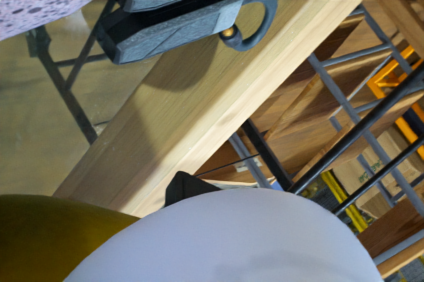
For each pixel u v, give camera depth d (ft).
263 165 11.825
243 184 11.284
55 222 0.681
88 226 0.694
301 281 0.248
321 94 9.329
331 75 8.861
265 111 11.485
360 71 9.429
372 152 15.338
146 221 0.301
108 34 0.637
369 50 9.218
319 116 10.227
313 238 0.273
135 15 0.637
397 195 10.087
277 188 14.754
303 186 4.105
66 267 0.639
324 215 0.295
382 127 9.620
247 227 0.272
